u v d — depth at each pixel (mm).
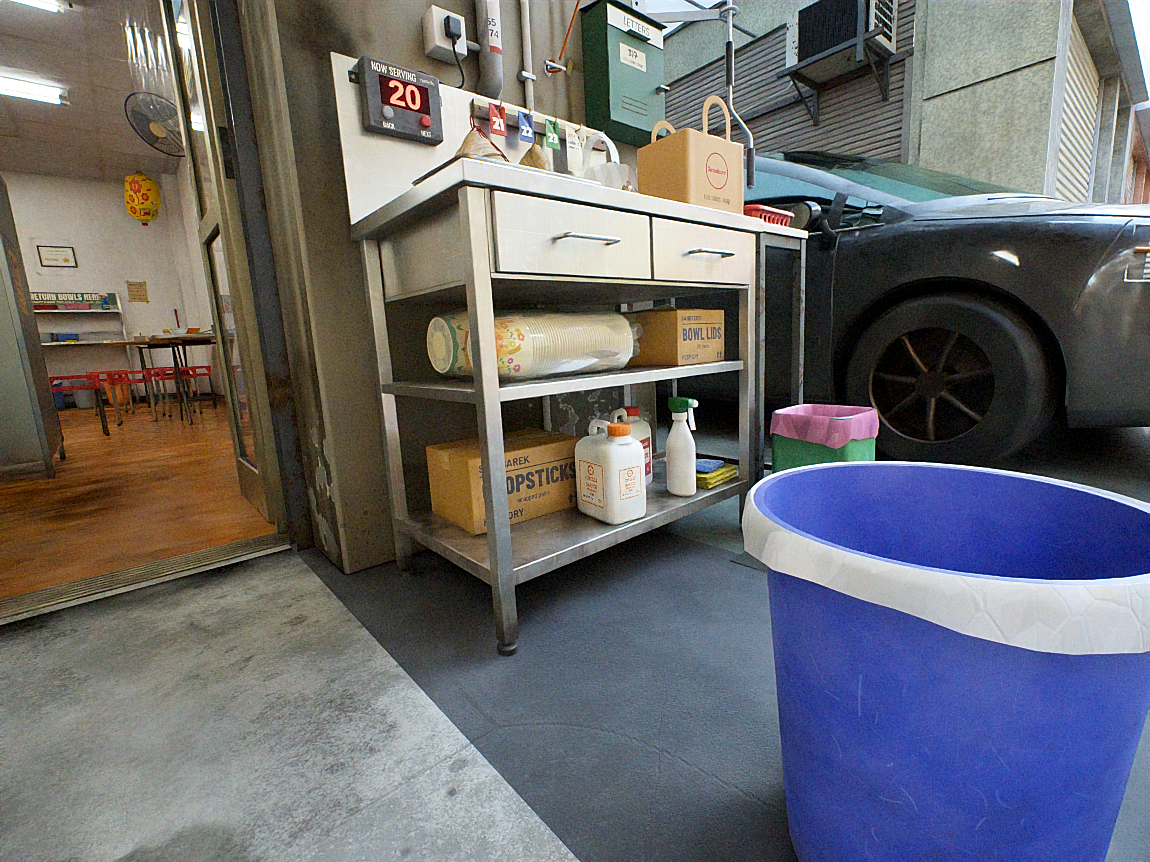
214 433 3817
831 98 4174
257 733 750
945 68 3558
